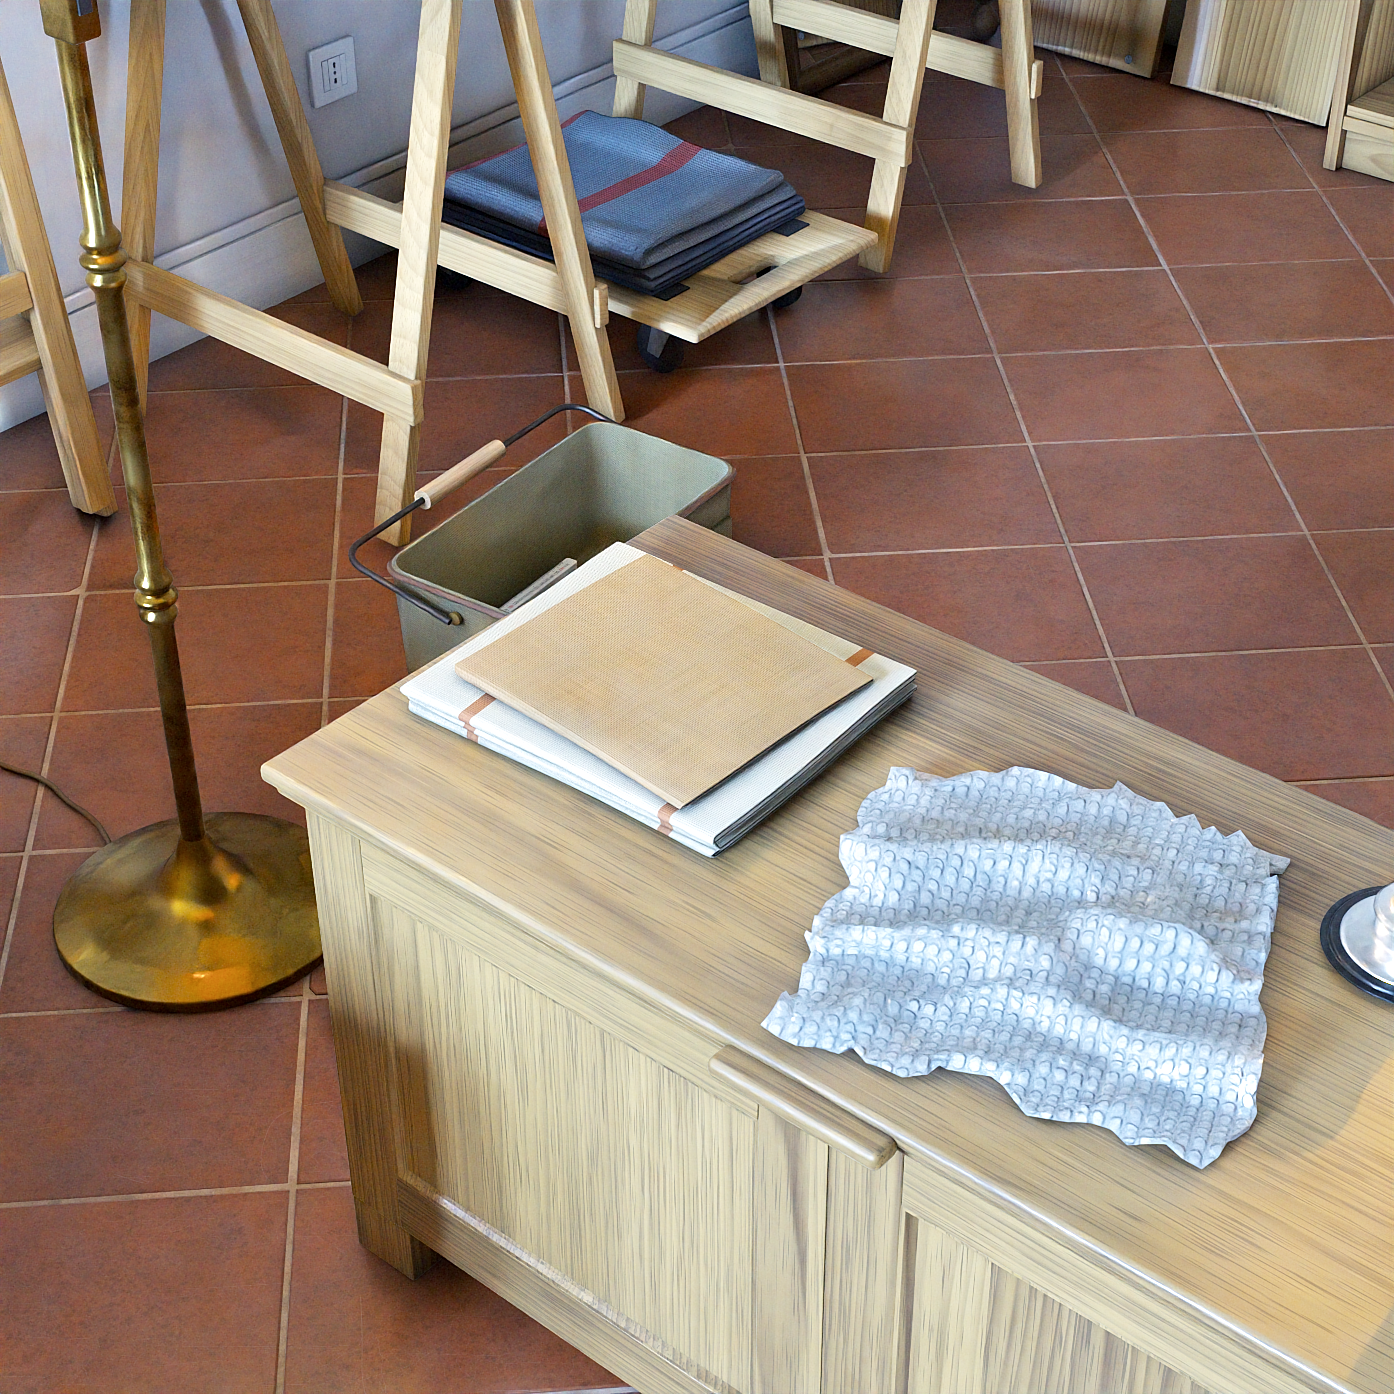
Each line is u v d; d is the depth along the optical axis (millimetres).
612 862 1789
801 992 1677
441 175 2900
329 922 1967
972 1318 1658
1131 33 4325
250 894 2514
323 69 3566
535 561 3009
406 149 3763
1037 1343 1624
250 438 3341
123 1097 2339
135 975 2444
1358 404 3397
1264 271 3726
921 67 3572
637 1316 1944
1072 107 4236
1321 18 4100
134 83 3180
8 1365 2084
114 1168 2266
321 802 1852
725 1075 1628
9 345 3017
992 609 2995
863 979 1687
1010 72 3817
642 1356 1953
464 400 3422
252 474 3265
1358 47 3913
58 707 2848
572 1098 1862
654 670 1921
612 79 4047
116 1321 2122
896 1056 1627
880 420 3370
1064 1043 1635
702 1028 1660
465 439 3336
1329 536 3123
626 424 3366
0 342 3020
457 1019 1920
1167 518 3161
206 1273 2164
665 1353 1932
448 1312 2127
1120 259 3766
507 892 1763
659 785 1808
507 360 3515
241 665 2912
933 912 1743
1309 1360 1424
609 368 3279
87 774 2744
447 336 3575
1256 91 4208
